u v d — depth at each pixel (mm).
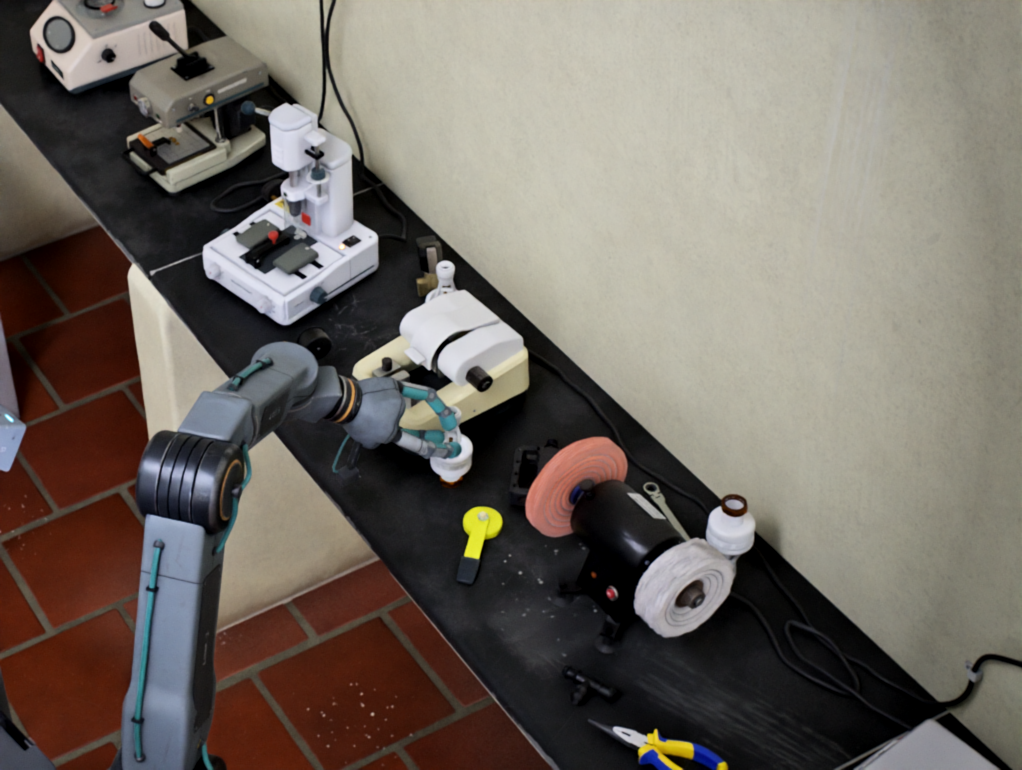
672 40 2286
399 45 2919
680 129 2337
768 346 2338
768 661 2359
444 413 2502
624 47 2380
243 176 3187
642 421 2675
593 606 2441
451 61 2790
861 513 2296
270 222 2961
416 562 2516
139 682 2135
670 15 2272
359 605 3517
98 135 3305
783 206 2211
